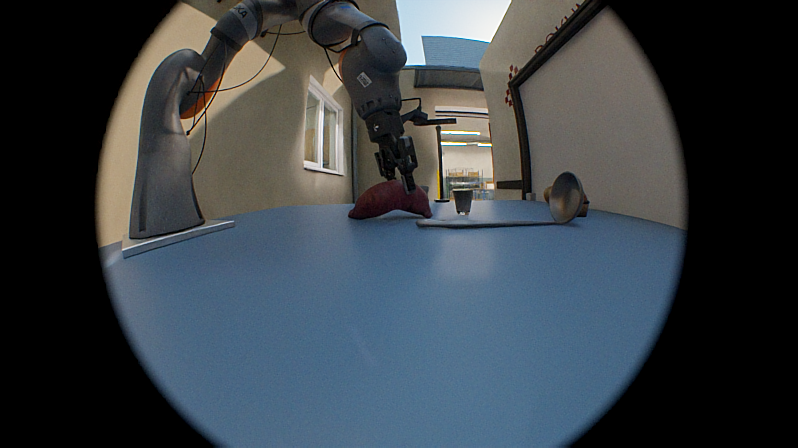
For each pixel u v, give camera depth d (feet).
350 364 0.164
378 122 1.062
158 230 0.410
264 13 0.586
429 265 0.467
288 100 4.546
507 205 1.806
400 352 0.187
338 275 0.420
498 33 3.292
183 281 0.236
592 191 1.125
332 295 0.328
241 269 0.394
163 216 0.459
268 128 3.892
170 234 0.486
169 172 0.517
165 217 0.474
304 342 0.192
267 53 3.011
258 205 3.740
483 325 0.217
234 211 2.958
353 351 0.187
